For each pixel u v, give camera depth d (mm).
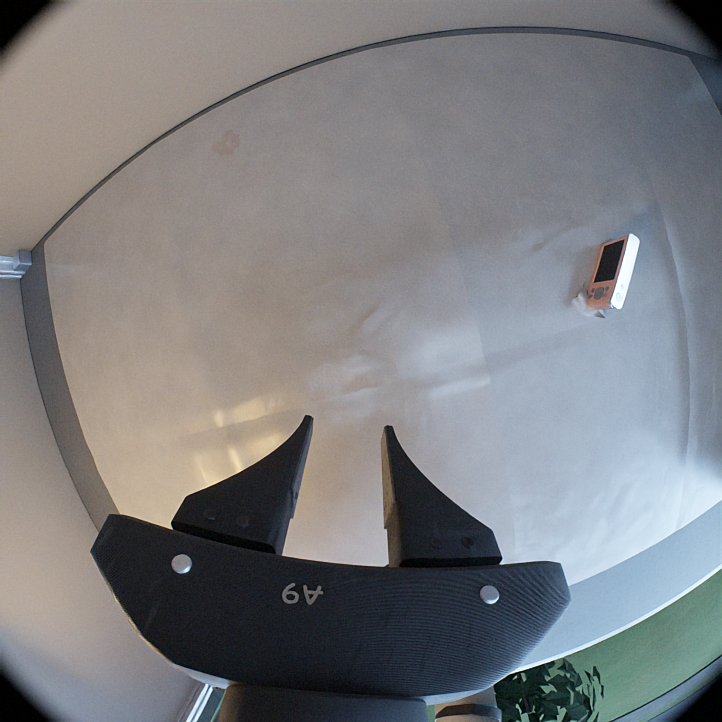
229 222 373
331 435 397
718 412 325
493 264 347
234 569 64
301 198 359
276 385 395
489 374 362
